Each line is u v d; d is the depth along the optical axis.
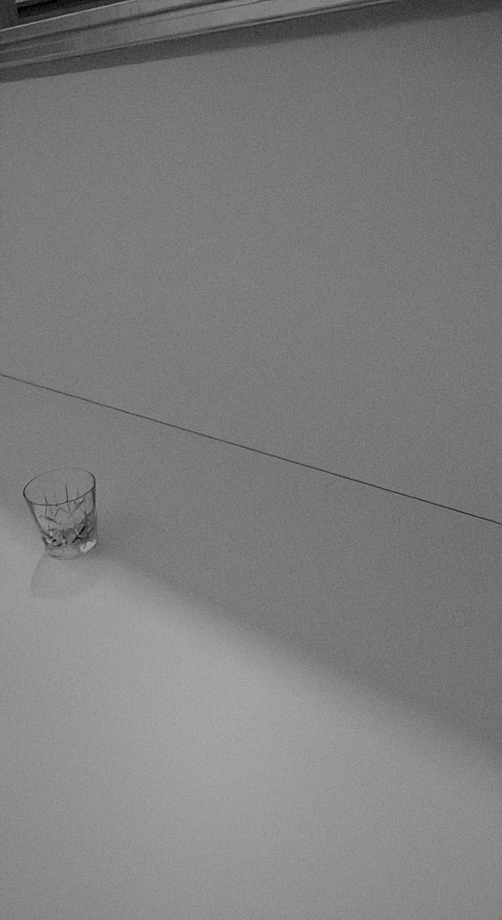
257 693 0.539
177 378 0.991
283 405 0.880
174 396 1.013
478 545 0.712
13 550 0.746
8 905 0.398
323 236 0.736
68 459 0.953
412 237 0.672
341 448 0.849
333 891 0.396
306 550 0.719
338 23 0.629
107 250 0.968
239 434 0.958
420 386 0.739
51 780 0.475
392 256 0.694
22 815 0.451
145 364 1.024
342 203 0.705
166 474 0.897
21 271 1.127
